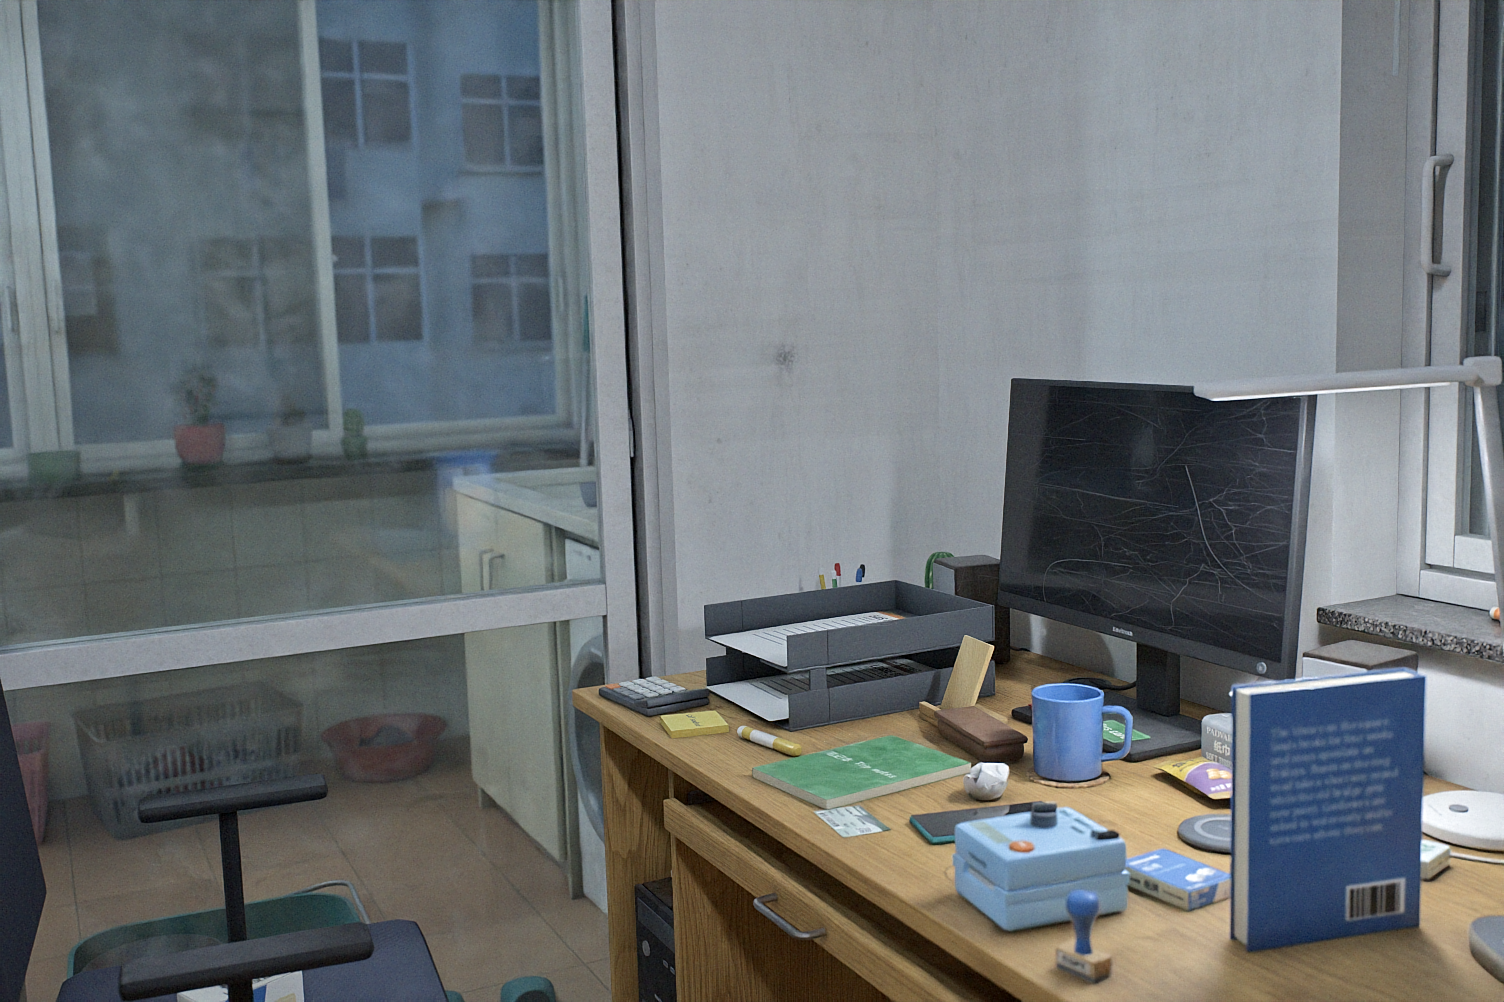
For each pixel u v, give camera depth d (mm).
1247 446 1692
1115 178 2088
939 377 2526
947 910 1345
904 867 1451
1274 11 1807
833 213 2405
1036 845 1306
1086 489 1944
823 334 2419
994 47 2313
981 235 2384
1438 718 1680
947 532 2543
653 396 2357
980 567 2218
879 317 2463
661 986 2135
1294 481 1630
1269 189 1838
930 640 2017
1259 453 1676
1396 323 1808
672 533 2342
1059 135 2190
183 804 1945
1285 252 1823
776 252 2366
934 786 1692
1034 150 2245
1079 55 2135
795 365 2401
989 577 2223
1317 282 1783
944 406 2520
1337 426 1780
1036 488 2038
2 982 1484
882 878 1425
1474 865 1412
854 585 2244
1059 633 2288
